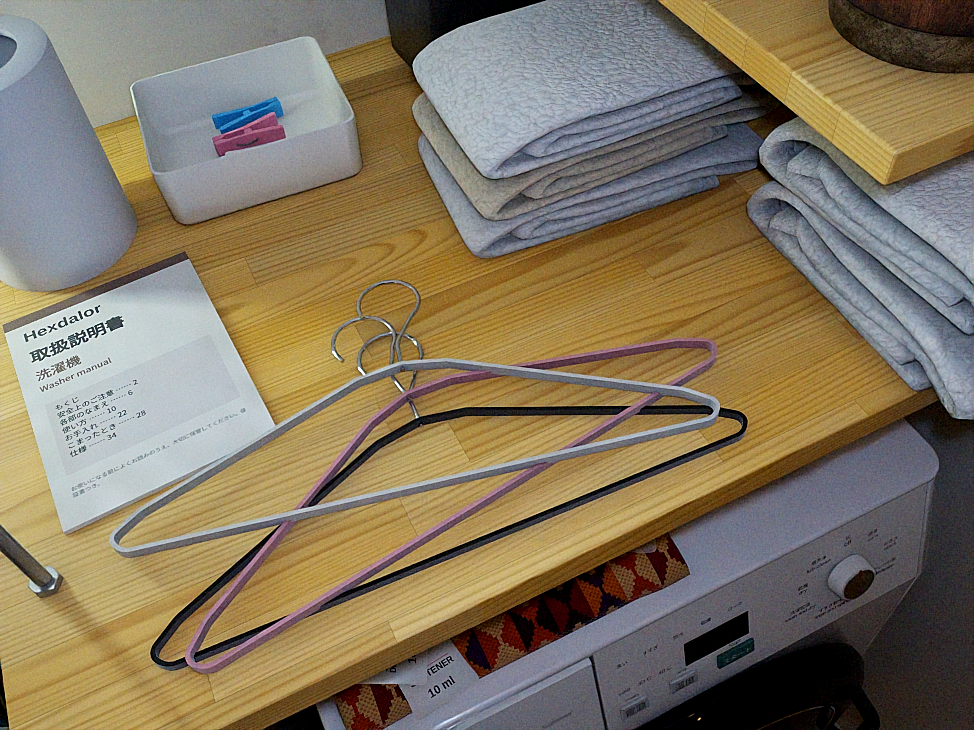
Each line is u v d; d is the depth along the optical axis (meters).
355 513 0.571
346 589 0.531
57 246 0.687
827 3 0.497
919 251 0.560
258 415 0.620
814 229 0.640
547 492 0.572
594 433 0.585
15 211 0.653
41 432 0.623
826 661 0.936
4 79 0.599
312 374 0.645
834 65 0.461
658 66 0.665
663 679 0.847
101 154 0.700
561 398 0.618
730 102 0.702
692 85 0.659
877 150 0.425
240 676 0.510
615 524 0.555
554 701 0.793
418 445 0.601
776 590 0.853
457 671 0.755
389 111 0.839
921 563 0.939
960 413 0.568
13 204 0.648
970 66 0.444
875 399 0.601
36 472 0.607
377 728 0.740
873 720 1.042
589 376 0.607
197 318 0.682
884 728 1.496
